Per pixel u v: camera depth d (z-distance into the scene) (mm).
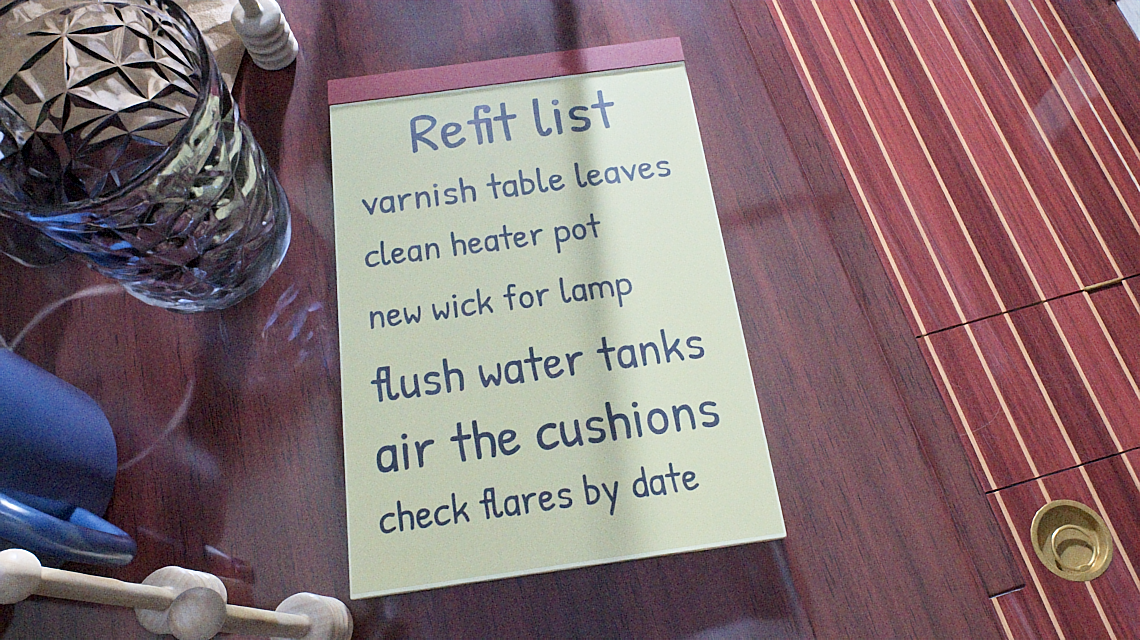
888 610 297
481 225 346
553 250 341
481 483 310
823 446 317
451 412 319
